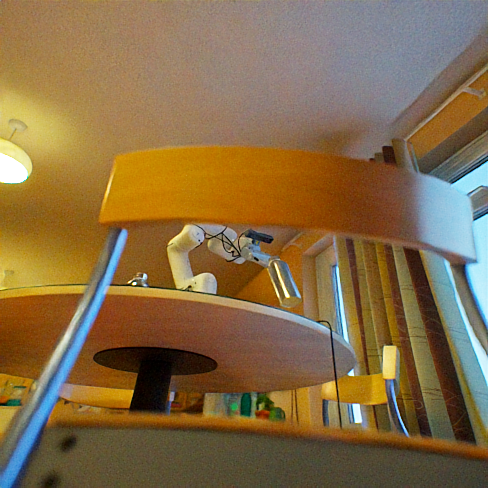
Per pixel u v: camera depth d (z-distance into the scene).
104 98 2.234
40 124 2.437
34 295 0.835
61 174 2.836
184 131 2.406
